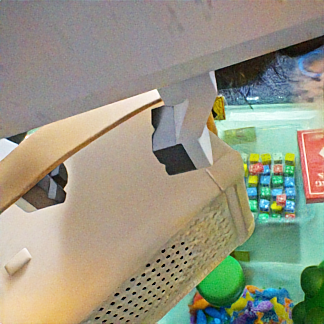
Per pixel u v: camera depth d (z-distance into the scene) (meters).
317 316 0.166
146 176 0.171
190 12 0.082
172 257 0.185
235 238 0.227
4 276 0.168
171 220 0.163
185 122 0.119
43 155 0.130
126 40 0.086
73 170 0.182
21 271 0.167
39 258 0.167
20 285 0.164
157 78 0.095
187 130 0.122
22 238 0.173
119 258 0.160
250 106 0.266
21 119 0.104
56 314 0.156
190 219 0.168
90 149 0.184
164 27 0.084
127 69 0.092
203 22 0.084
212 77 0.108
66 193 0.160
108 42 0.087
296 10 0.082
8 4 0.080
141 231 0.162
